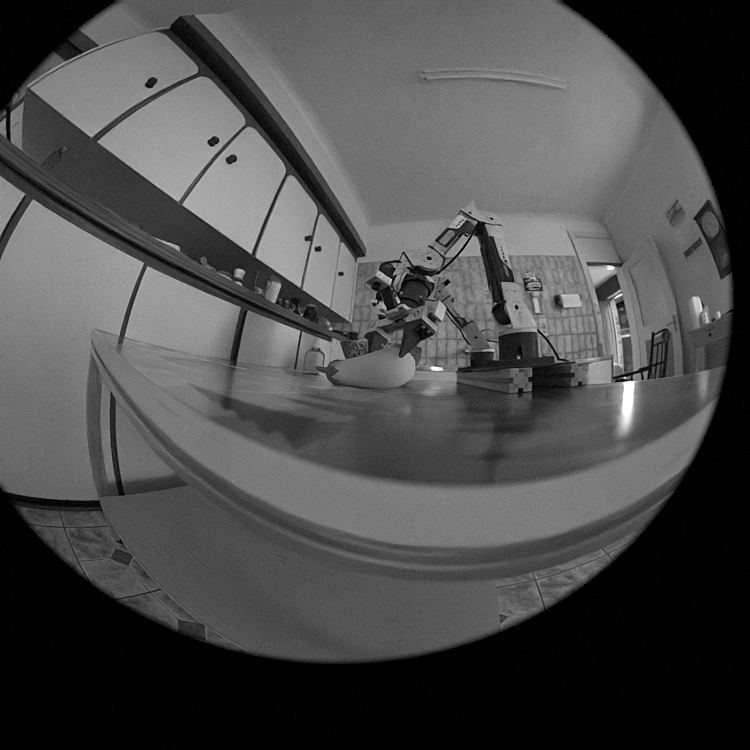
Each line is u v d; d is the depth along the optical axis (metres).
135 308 0.477
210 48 0.397
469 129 1.200
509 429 0.075
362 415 0.128
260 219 1.120
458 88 0.861
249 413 0.095
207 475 0.078
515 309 0.365
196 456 0.065
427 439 0.077
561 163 1.076
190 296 0.669
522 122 0.913
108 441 0.298
